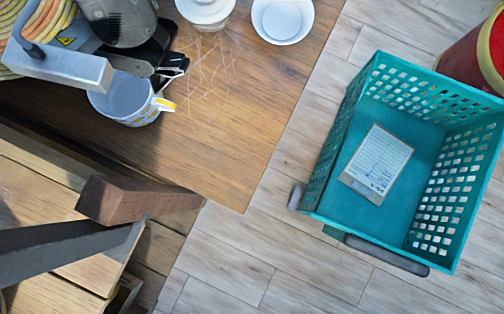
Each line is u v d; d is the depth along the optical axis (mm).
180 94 654
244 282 1441
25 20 359
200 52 659
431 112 1310
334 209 1396
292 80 655
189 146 648
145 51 525
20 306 652
